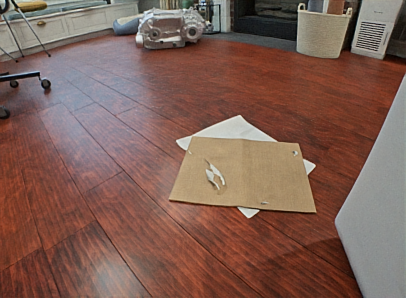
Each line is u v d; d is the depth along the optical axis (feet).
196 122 2.132
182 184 1.451
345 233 0.875
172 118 2.219
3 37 6.253
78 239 1.128
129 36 7.531
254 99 2.515
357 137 1.823
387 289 0.590
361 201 0.778
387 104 2.377
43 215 1.258
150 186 1.466
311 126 2.000
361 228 0.762
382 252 0.630
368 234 0.714
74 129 2.146
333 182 1.405
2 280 0.913
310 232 1.117
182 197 1.359
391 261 0.586
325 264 0.959
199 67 3.635
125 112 2.387
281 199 1.305
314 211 1.210
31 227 1.179
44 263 0.997
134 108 2.456
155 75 3.400
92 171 1.605
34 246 1.075
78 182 1.509
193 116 2.233
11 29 5.881
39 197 1.385
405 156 0.561
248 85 2.882
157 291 0.910
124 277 0.962
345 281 0.877
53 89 3.285
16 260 1.001
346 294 0.830
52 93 3.128
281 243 1.082
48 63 5.136
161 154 1.747
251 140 1.820
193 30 4.852
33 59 6.007
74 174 1.581
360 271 0.734
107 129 2.106
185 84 2.993
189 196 1.364
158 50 4.986
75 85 3.330
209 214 1.265
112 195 1.405
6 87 3.740
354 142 1.764
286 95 2.592
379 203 0.669
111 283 0.935
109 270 0.989
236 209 1.285
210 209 1.295
